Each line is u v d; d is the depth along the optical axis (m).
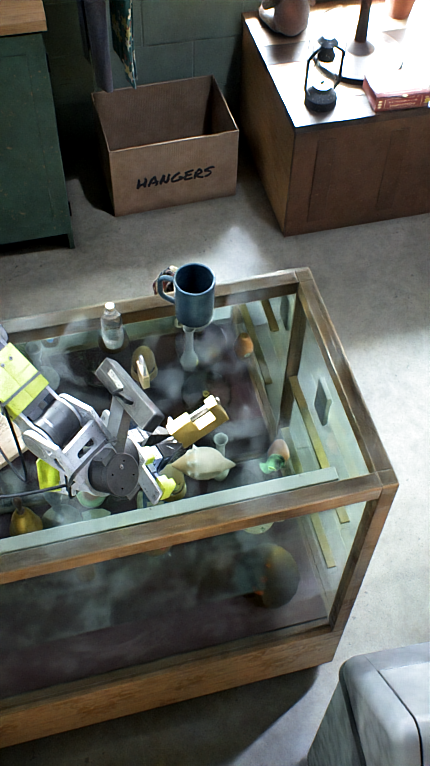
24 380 1.116
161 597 1.959
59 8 2.981
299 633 1.930
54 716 1.893
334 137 2.842
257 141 3.298
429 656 1.502
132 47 2.672
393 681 1.423
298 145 2.829
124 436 1.165
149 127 3.362
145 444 1.252
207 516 1.380
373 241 3.151
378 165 2.993
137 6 3.049
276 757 2.048
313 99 2.783
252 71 3.193
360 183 3.039
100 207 3.230
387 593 2.310
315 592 1.975
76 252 3.079
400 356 2.818
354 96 2.859
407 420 2.661
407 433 2.631
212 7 3.127
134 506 2.101
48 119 2.624
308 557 2.028
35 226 2.939
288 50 3.019
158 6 3.070
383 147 2.933
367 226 3.200
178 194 3.204
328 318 1.648
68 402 1.140
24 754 2.039
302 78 2.916
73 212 3.209
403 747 1.275
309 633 1.930
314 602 1.960
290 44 3.043
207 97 3.333
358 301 2.965
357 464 2.558
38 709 1.831
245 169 3.387
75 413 1.132
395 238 3.164
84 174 3.345
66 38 3.075
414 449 2.596
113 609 1.938
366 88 2.848
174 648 1.887
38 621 1.917
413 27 3.134
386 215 3.203
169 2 3.069
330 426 2.640
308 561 2.022
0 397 1.095
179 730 2.080
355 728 1.495
